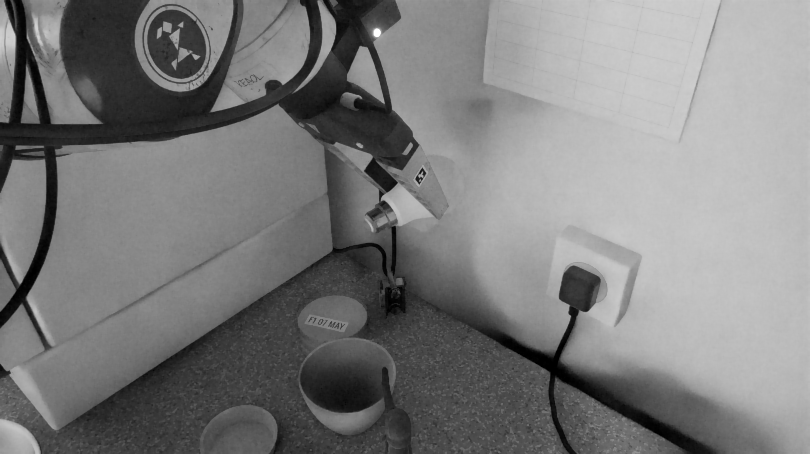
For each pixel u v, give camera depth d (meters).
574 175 0.632
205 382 0.704
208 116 0.231
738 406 0.626
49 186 0.266
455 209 0.773
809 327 0.540
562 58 0.577
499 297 0.793
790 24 0.448
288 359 0.732
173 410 0.673
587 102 0.580
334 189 0.931
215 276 0.717
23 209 0.518
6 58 0.298
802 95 0.463
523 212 0.701
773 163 0.499
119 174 0.573
